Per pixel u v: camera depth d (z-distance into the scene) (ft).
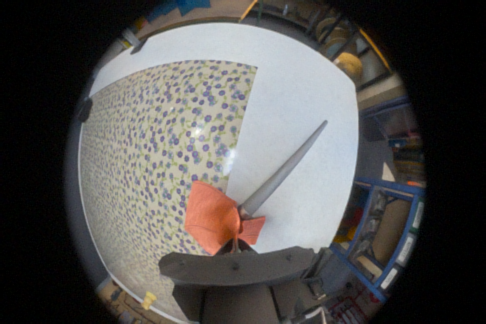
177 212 0.547
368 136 3.213
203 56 0.422
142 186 0.513
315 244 0.639
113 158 0.461
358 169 3.721
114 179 0.485
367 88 1.472
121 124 0.432
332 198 0.592
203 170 0.524
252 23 2.375
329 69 0.456
